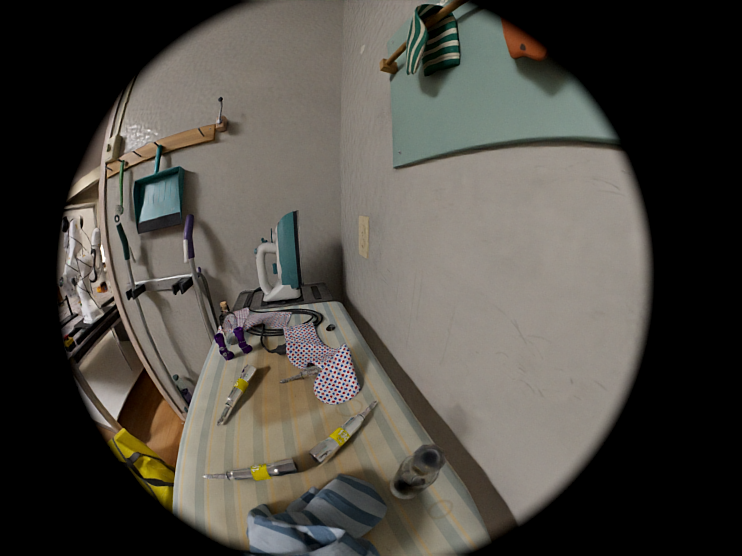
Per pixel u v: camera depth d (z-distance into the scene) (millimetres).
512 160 141
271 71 482
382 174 415
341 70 563
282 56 462
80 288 380
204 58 329
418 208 316
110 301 737
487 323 206
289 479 153
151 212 488
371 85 375
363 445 209
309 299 658
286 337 441
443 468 164
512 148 136
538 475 84
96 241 628
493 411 183
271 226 713
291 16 348
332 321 522
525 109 96
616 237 58
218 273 693
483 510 130
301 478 156
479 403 209
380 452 198
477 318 222
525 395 144
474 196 203
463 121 173
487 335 206
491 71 104
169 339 678
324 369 330
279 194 685
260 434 210
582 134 56
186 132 453
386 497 135
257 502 112
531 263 146
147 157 412
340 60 539
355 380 315
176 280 621
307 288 748
